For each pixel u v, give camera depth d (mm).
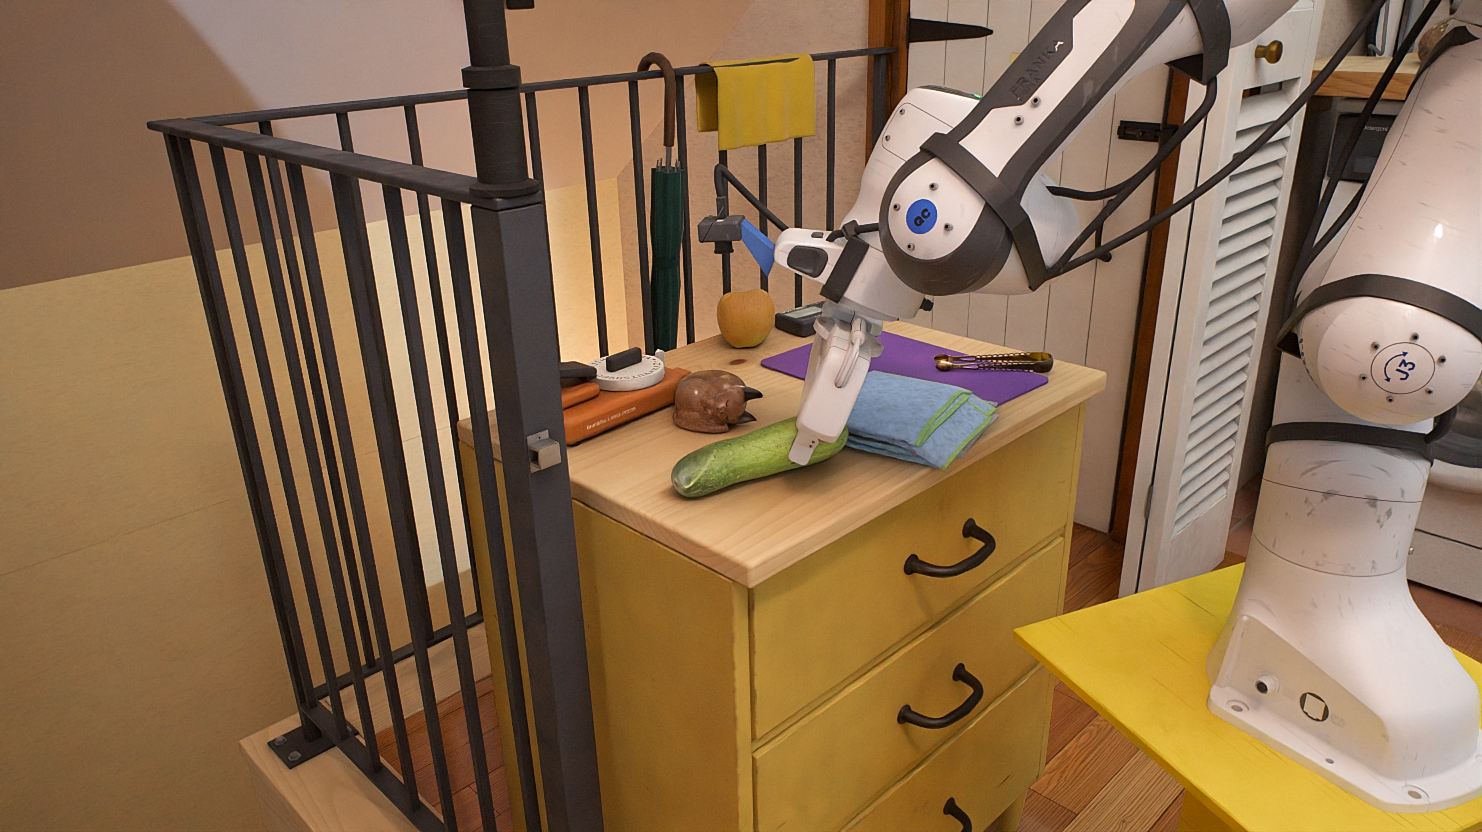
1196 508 1850
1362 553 793
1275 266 1784
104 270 2087
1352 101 1766
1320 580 810
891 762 1072
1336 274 717
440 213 2574
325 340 1106
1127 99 1830
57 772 2280
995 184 681
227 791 2579
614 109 2539
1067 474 1187
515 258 783
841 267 837
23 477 2085
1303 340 734
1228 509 1956
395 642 2812
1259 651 851
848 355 799
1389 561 798
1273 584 840
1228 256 1658
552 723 952
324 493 1264
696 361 1212
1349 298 690
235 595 2460
